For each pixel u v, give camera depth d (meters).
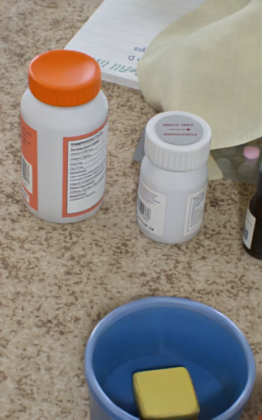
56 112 0.583
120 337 0.528
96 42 0.795
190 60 0.677
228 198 0.667
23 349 0.555
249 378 0.489
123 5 0.844
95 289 0.594
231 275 0.610
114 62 0.774
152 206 0.610
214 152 0.703
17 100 0.740
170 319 0.534
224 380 0.531
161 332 0.540
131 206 0.655
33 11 0.842
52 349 0.556
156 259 0.617
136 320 0.529
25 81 0.760
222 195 0.669
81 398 0.531
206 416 0.519
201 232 0.639
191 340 0.539
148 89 0.739
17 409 0.523
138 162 0.691
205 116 0.650
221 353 0.527
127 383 0.533
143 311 0.529
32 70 0.584
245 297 0.596
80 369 0.546
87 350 0.497
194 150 0.580
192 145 0.581
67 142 0.590
